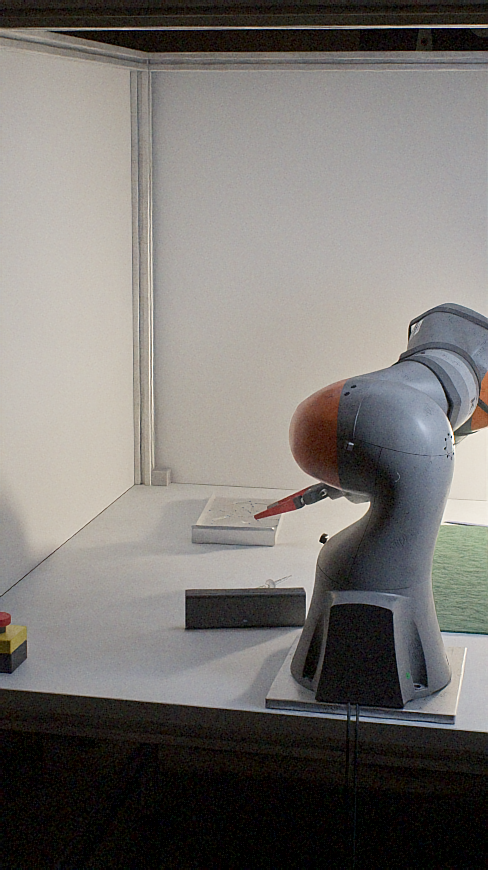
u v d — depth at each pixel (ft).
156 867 10.776
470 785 12.181
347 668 6.554
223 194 10.454
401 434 6.460
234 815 11.610
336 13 5.965
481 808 11.766
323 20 5.953
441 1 5.842
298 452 6.722
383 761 6.604
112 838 11.215
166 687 6.919
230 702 6.742
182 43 13.406
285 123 10.258
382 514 6.575
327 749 6.665
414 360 7.164
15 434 8.366
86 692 6.849
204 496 10.580
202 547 9.272
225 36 13.316
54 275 8.898
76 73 9.120
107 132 9.820
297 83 10.184
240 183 10.412
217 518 9.961
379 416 6.492
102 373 9.980
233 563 8.931
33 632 7.666
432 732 6.491
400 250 10.274
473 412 7.884
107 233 9.934
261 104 10.265
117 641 7.541
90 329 9.664
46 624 7.793
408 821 11.532
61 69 8.837
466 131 10.013
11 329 8.219
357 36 13.087
